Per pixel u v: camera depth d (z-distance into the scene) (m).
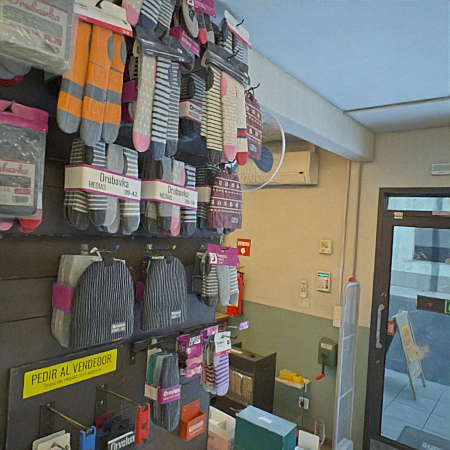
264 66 1.882
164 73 1.130
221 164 1.534
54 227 1.112
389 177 3.132
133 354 1.360
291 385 3.400
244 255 4.023
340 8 1.426
